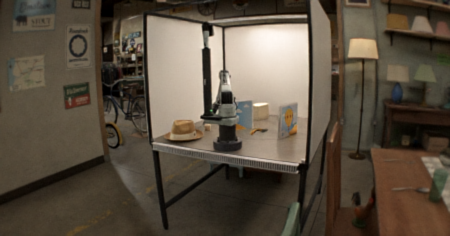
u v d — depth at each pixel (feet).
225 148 4.853
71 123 9.024
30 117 7.288
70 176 8.973
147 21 5.247
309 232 5.796
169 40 5.988
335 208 3.840
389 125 8.969
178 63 6.392
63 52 8.332
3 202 6.021
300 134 5.842
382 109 10.382
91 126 9.960
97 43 9.776
